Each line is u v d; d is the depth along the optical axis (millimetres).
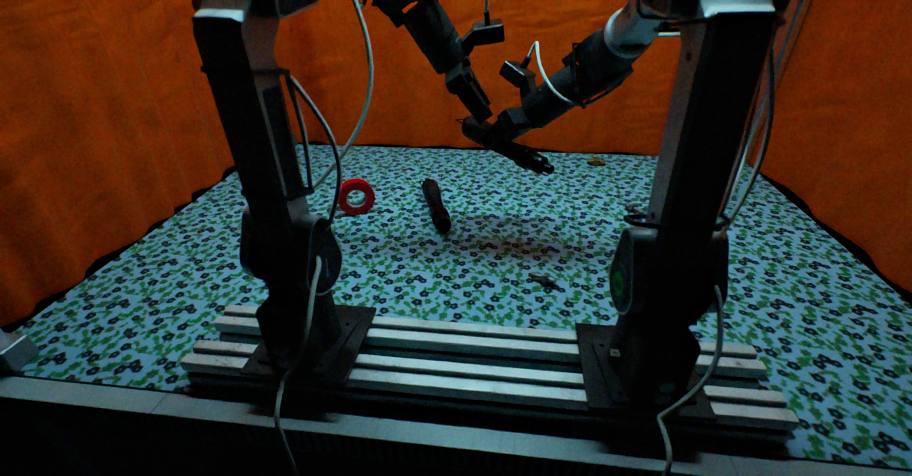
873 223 753
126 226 809
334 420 498
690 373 430
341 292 691
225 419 501
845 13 833
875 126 744
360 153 1211
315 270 437
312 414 505
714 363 392
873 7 778
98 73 744
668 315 417
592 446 467
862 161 769
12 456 1261
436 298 675
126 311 659
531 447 467
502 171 1090
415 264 753
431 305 661
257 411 510
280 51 1158
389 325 571
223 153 1109
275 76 372
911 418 487
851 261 743
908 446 459
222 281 720
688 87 336
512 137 742
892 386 524
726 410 454
